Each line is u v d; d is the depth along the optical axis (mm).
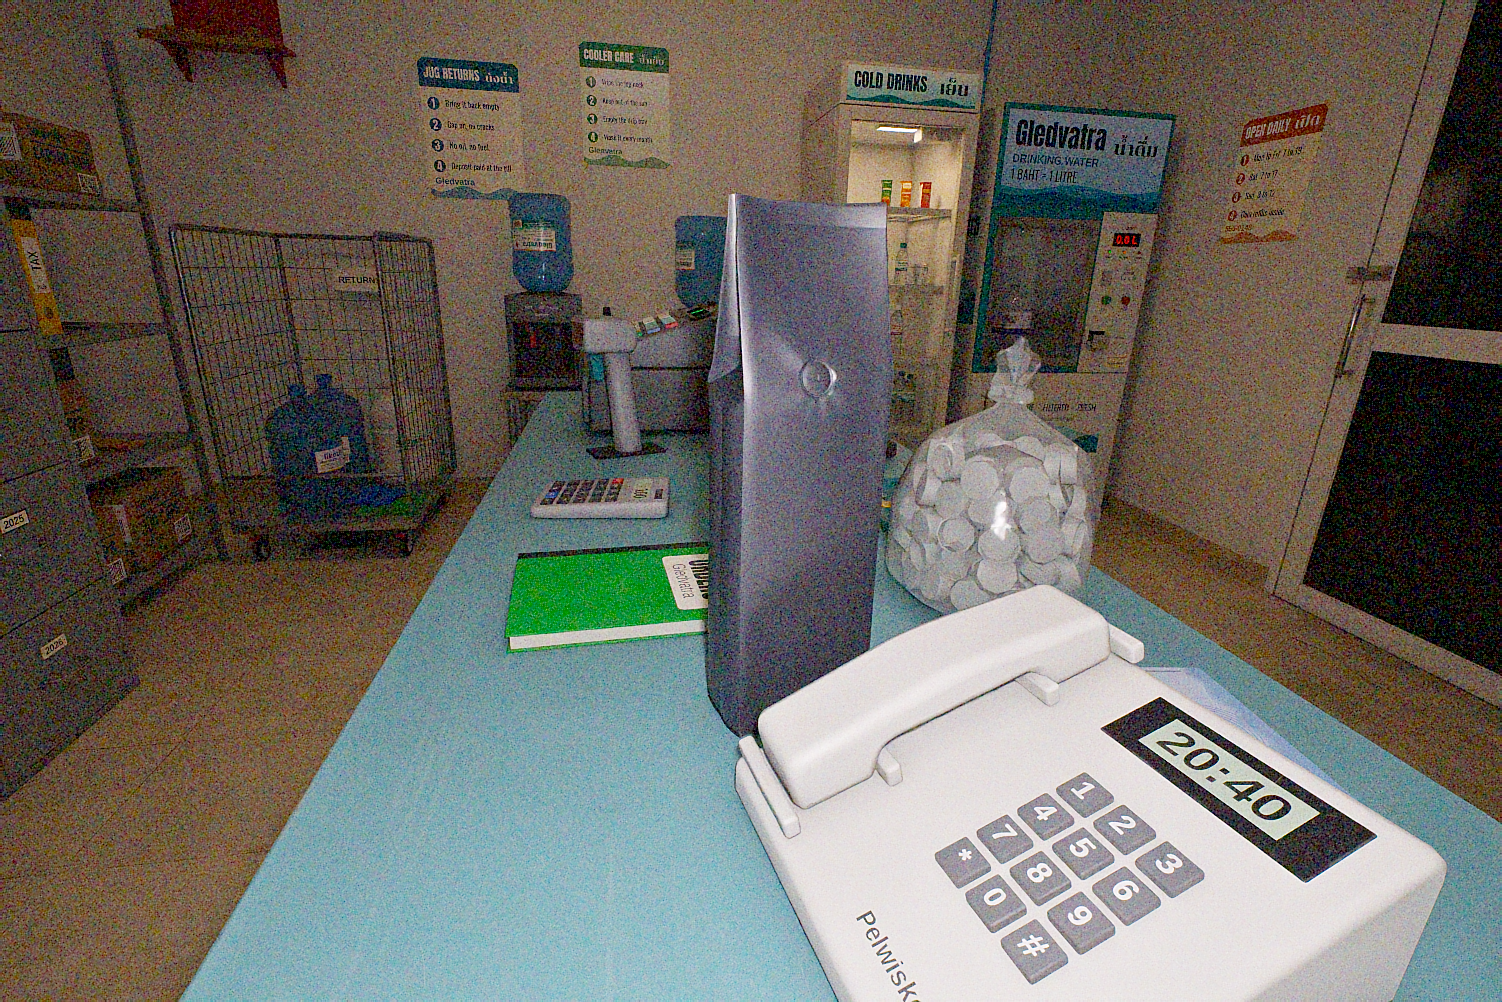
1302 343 2603
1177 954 229
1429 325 2199
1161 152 3063
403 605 2480
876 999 239
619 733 404
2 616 1553
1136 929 239
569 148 3251
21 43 2397
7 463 1577
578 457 986
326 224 3177
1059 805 285
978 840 283
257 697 1938
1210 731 302
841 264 363
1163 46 3221
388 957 270
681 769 376
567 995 258
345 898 294
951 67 3428
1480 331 2063
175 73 2913
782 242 351
